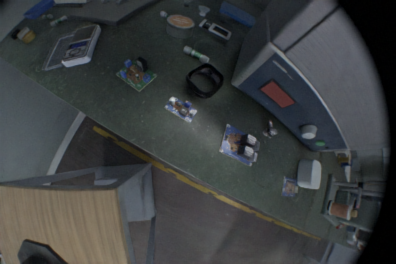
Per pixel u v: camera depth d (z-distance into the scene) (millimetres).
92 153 848
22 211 125
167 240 814
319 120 100
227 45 187
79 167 817
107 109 140
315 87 75
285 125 158
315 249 969
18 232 114
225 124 157
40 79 133
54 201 142
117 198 166
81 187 178
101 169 701
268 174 155
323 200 171
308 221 156
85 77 143
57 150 738
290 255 903
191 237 839
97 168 703
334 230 170
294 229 962
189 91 153
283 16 53
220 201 912
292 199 156
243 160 149
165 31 174
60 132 701
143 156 893
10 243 101
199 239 842
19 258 94
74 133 845
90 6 157
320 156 192
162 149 141
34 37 141
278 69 91
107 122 138
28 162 501
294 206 155
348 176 218
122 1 161
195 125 151
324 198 171
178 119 149
